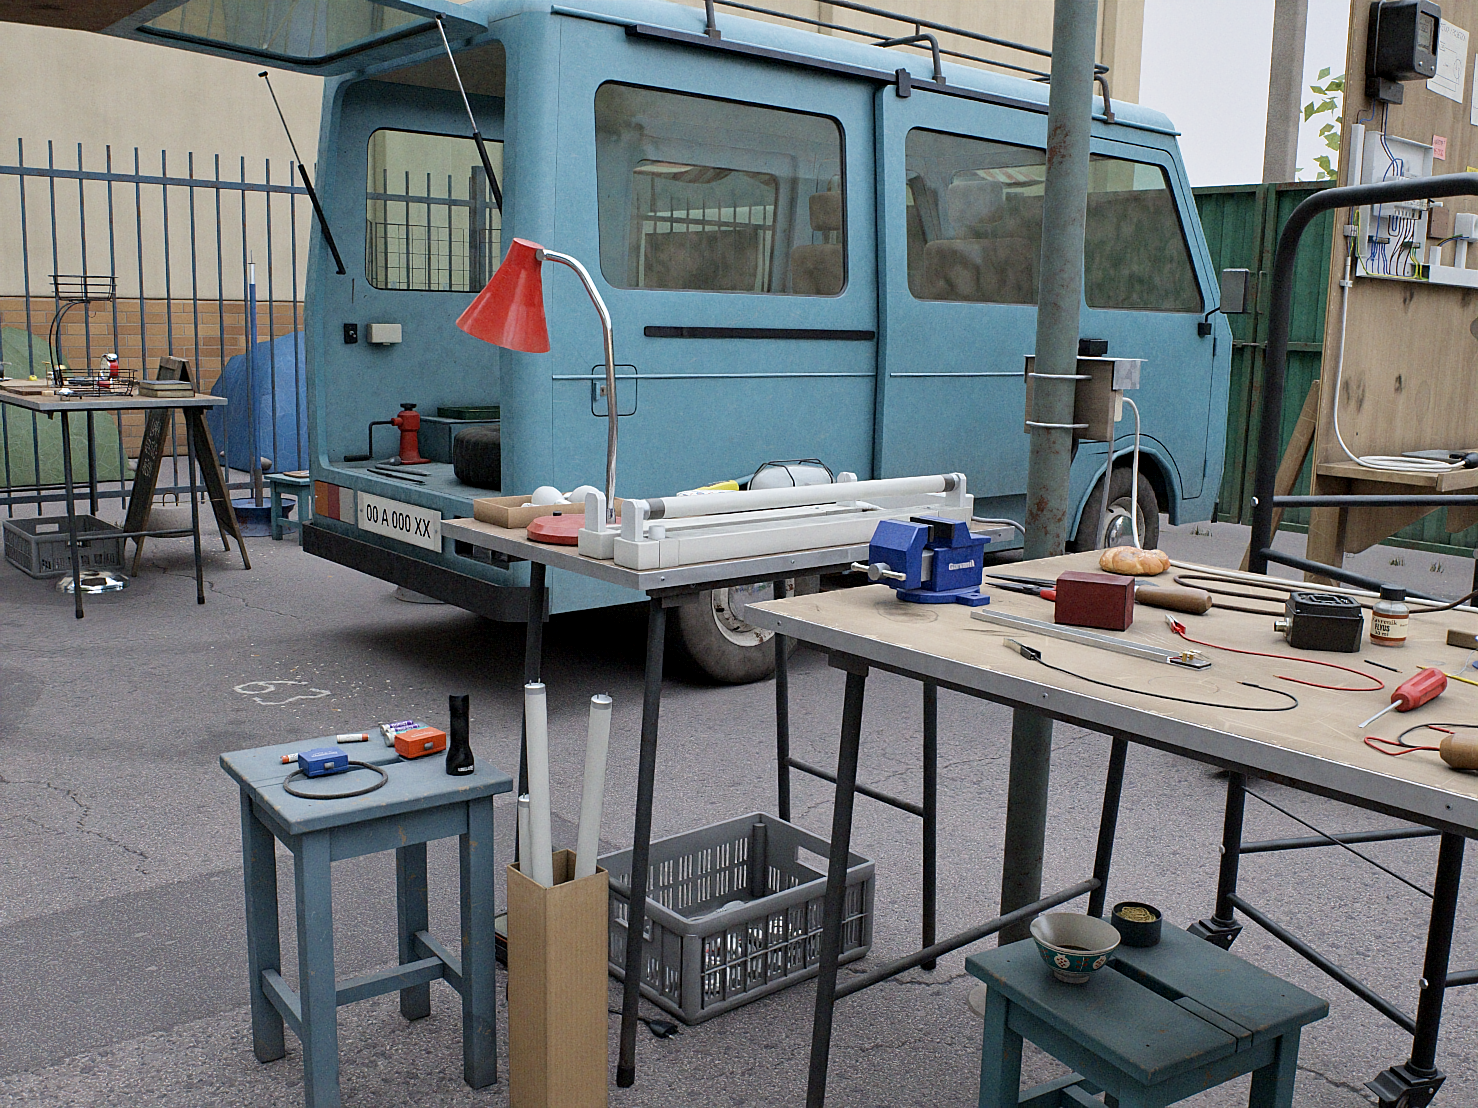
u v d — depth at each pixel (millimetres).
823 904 2186
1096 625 1437
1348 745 1048
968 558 1578
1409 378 3157
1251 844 2238
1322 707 1154
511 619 3417
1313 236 6547
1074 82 1854
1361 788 994
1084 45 1846
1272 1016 1499
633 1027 1855
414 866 1988
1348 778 1001
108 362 5451
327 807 1656
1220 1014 1504
